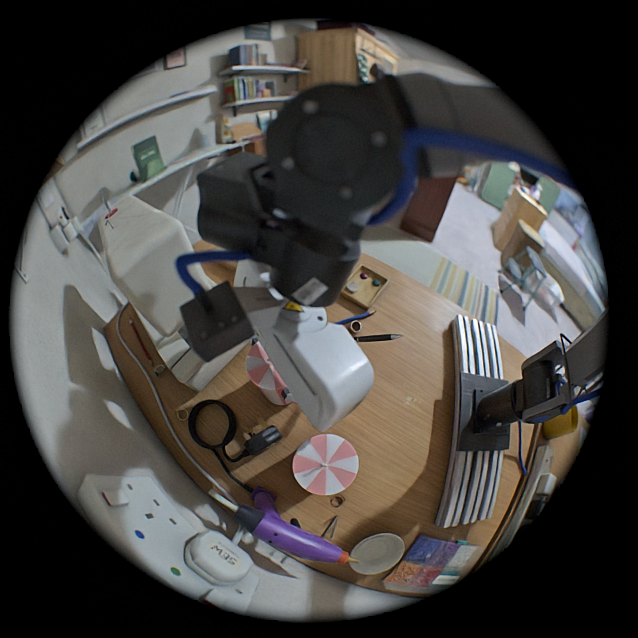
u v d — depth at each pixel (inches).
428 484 9.34
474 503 7.17
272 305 6.07
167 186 41.79
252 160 4.54
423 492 9.09
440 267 61.74
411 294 17.41
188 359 11.01
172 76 18.18
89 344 10.47
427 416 11.89
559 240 50.98
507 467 8.61
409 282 18.19
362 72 33.19
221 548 3.38
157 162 28.25
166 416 11.54
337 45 25.50
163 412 11.61
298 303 5.90
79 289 13.93
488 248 71.99
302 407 7.58
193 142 38.88
